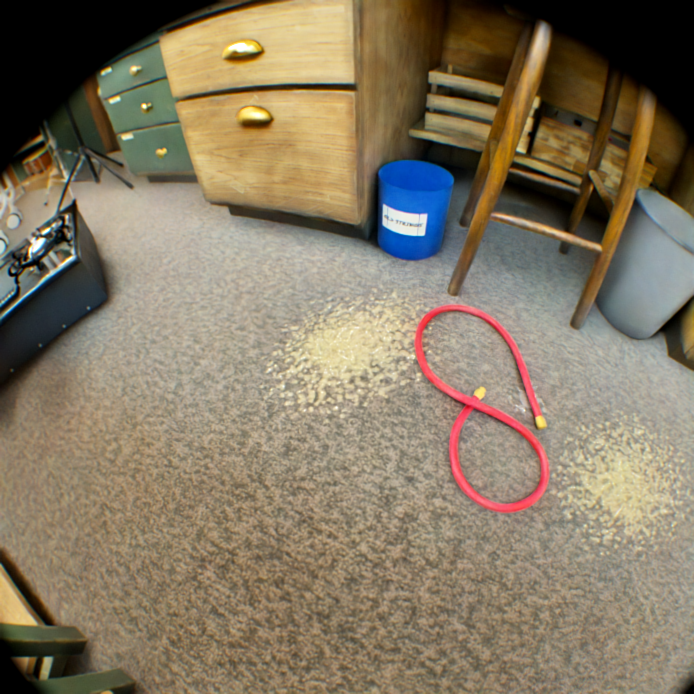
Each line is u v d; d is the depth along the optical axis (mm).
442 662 422
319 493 545
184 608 455
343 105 483
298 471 562
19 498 519
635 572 460
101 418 608
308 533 515
